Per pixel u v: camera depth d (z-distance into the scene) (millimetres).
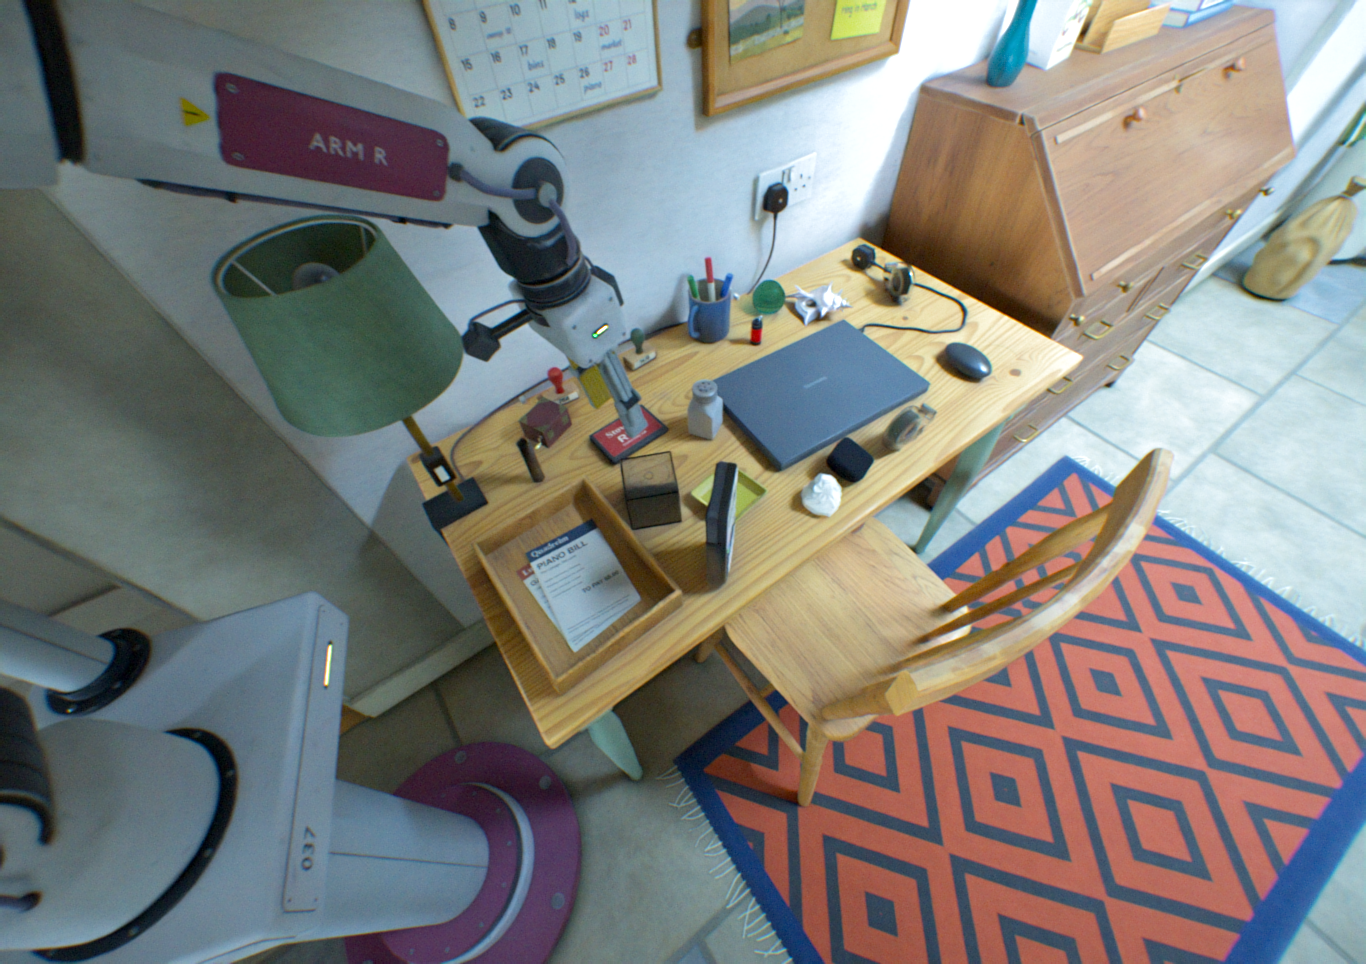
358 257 611
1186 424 1813
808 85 944
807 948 1048
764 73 869
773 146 983
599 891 1124
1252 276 2187
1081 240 1015
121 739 436
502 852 1058
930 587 1023
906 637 967
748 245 1105
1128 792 1177
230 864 452
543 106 713
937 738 1262
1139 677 1321
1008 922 1056
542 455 903
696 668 1397
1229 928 1034
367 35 576
